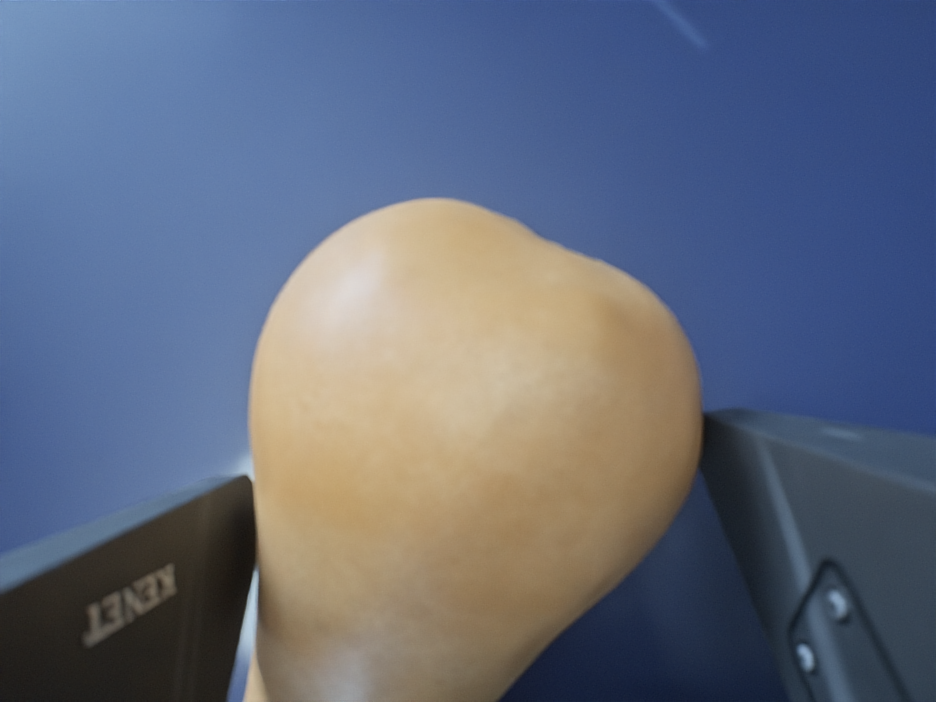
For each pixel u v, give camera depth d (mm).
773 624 78
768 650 124
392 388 69
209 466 134
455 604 73
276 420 77
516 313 71
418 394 68
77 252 143
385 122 145
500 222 84
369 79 147
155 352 138
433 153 144
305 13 151
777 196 139
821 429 71
